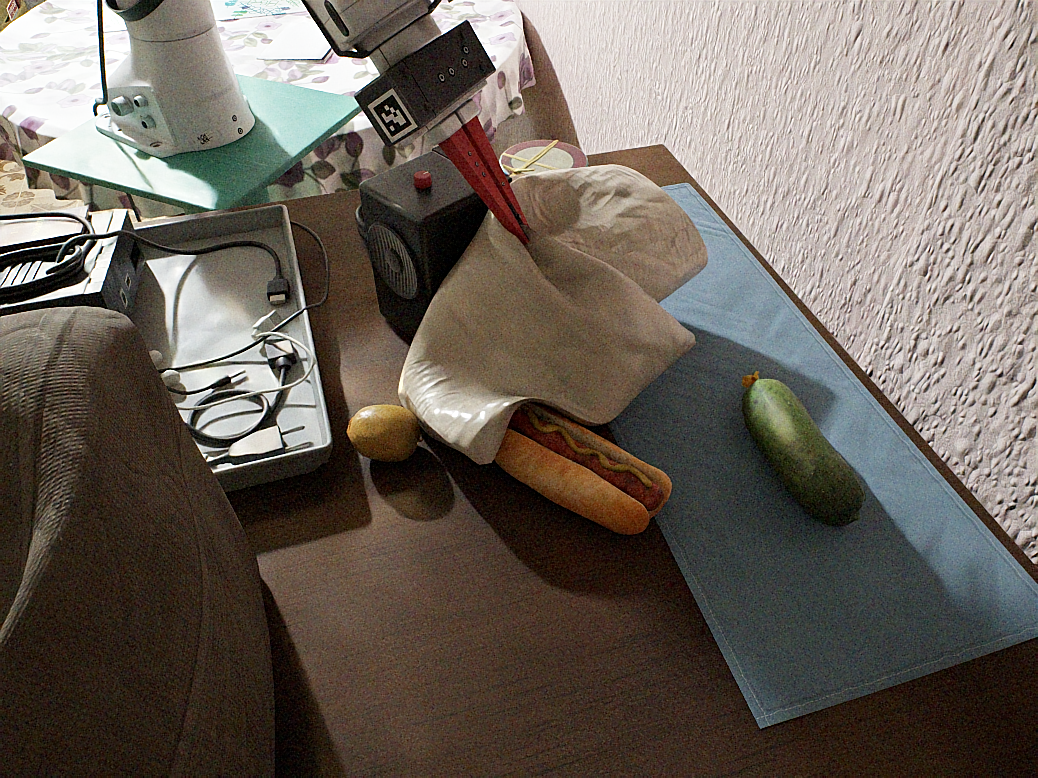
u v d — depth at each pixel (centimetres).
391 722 47.4
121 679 29.6
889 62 76.3
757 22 96.3
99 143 106.6
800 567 55.0
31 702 26.5
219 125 104.7
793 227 97.7
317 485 60.4
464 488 60.2
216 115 104.0
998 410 56.7
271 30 172.2
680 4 114.0
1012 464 56.5
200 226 81.4
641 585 54.1
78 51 164.1
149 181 99.4
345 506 59.0
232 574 42.3
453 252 64.5
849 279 89.0
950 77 69.5
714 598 53.3
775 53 94.0
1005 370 55.4
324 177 138.8
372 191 63.7
